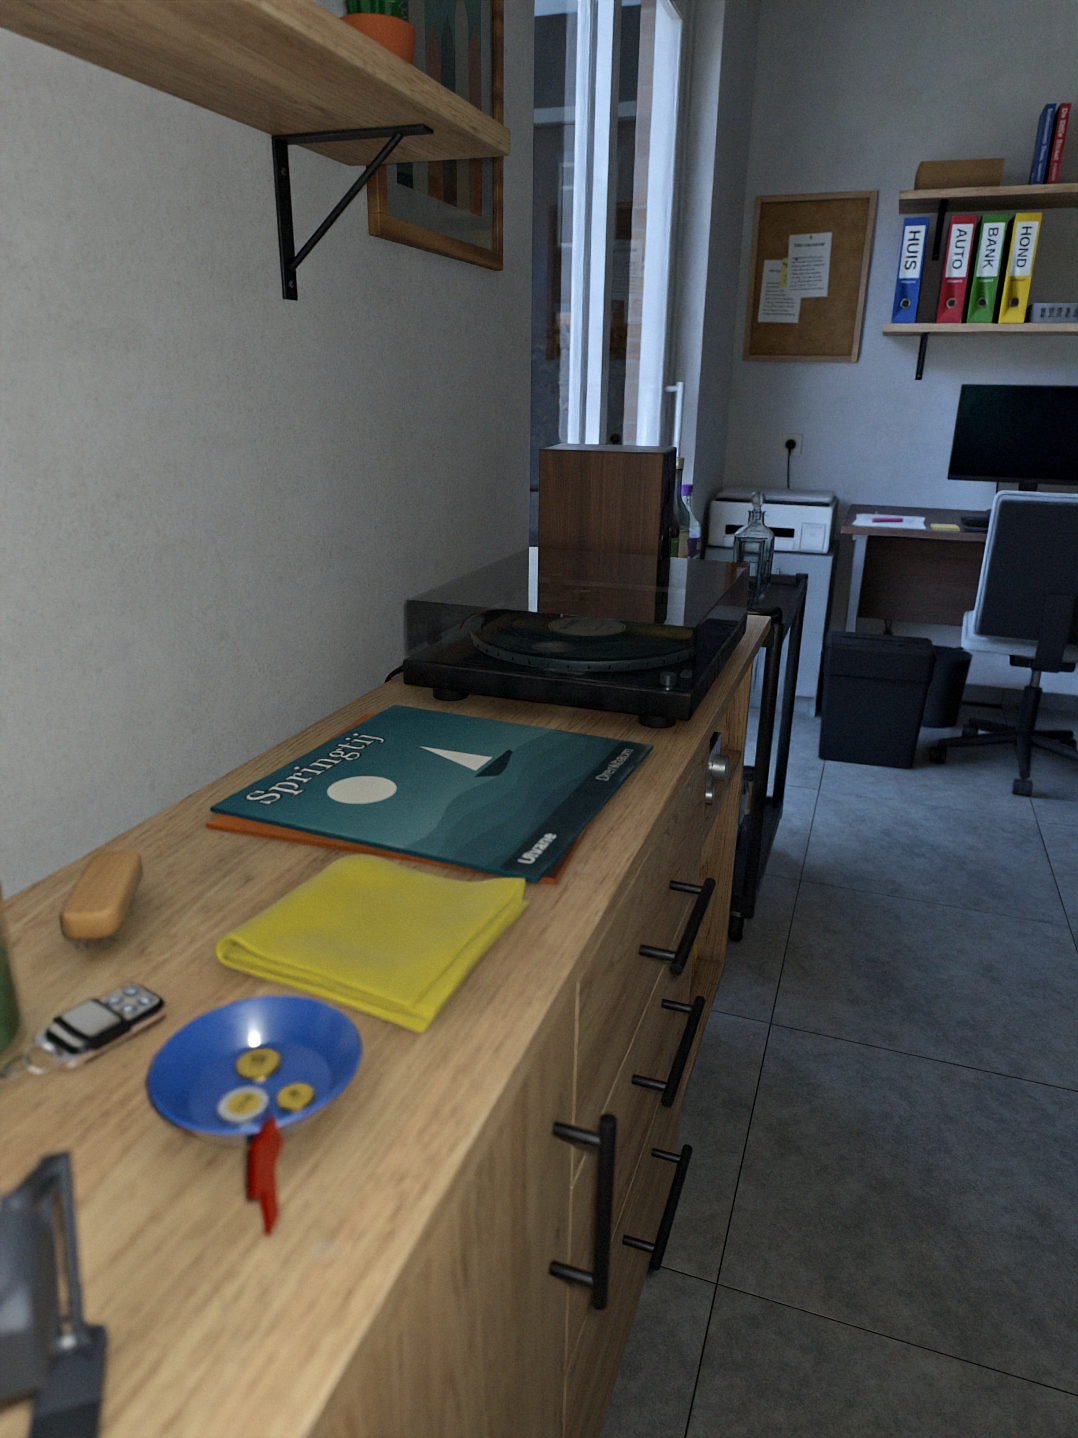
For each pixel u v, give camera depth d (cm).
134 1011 56.7
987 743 310.5
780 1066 173.8
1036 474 329.2
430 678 113.5
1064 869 246.5
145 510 86.1
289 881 73.9
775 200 343.9
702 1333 124.7
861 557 344.2
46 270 73.1
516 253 157.8
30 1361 28.2
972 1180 149.4
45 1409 35.2
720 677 126.9
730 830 172.8
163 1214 44.4
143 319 83.0
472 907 67.8
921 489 359.6
